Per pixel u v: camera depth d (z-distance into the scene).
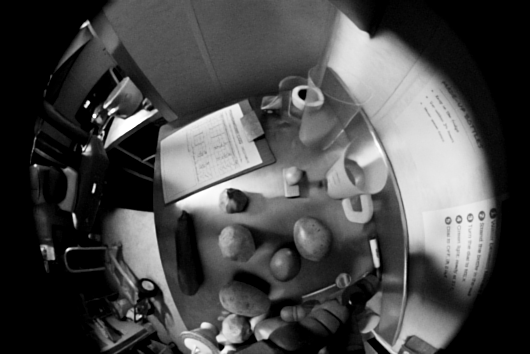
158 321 0.759
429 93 0.086
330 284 0.241
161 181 0.310
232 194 0.260
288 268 0.202
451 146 0.077
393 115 0.182
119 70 0.328
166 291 0.928
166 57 0.197
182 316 0.209
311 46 0.273
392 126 0.194
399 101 0.155
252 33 0.218
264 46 0.264
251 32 0.215
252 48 0.264
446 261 0.073
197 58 0.244
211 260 0.262
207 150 0.328
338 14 0.149
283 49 0.280
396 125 0.183
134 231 1.103
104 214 1.143
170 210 0.292
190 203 0.297
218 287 0.244
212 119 0.354
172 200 0.296
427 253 0.123
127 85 0.294
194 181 0.307
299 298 0.235
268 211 0.290
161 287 0.936
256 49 0.269
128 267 0.958
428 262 0.115
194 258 0.248
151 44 0.138
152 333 0.639
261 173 0.312
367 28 0.113
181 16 0.110
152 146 0.687
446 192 0.096
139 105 0.418
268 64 0.327
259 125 0.325
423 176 0.144
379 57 0.145
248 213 0.290
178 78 0.278
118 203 0.393
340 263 0.254
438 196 0.113
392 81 0.149
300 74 0.380
